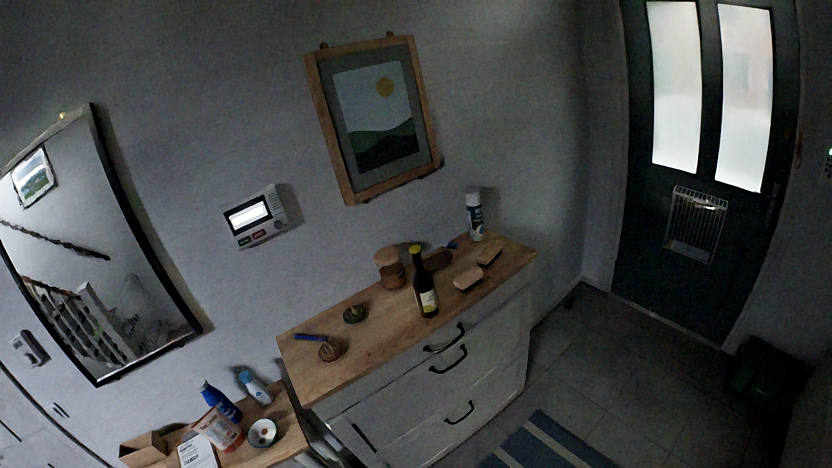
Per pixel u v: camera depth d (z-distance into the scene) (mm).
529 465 1123
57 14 271
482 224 1114
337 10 707
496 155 1213
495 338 1075
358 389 767
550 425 1273
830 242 439
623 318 1698
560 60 1270
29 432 412
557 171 1505
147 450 619
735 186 928
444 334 883
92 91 428
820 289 509
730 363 1055
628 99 1277
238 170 724
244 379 796
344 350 812
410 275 1055
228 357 853
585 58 1374
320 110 767
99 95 444
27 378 400
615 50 1184
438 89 969
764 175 753
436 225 1153
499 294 974
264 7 604
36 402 418
